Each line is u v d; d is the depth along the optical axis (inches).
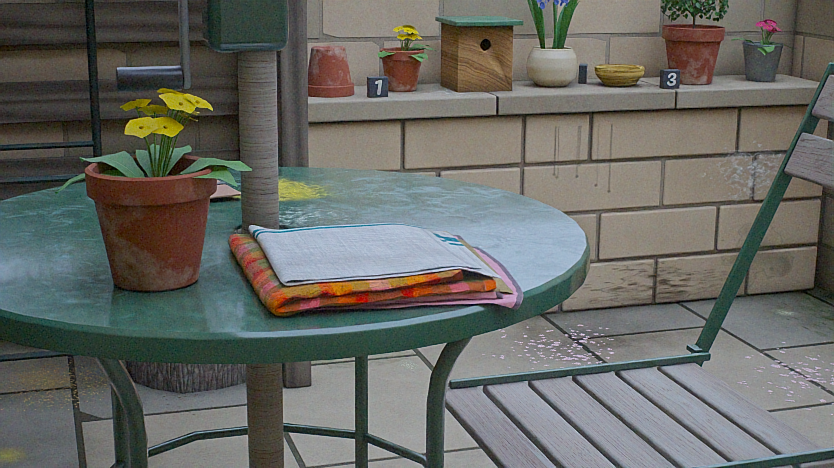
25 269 43.10
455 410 58.70
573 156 127.57
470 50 123.88
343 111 118.23
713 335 66.52
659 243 133.05
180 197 39.46
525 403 59.44
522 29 133.38
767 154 134.82
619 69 129.15
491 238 47.97
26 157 121.17
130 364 110.71
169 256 40.25
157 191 39.07
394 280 38.95
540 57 128.02
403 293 38.94
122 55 121.60
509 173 125.77
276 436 50.75
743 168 134.14
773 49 133.87
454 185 57.57
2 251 45.42
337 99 118.99
